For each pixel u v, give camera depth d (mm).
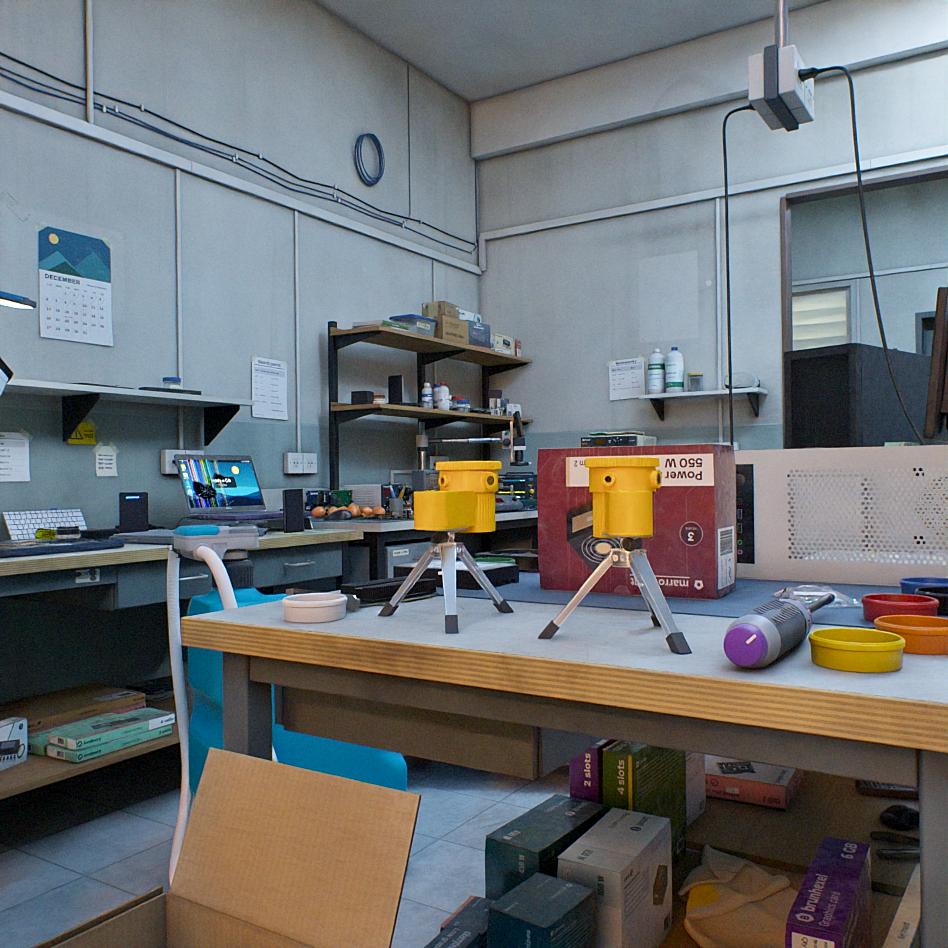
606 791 1559
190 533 1920
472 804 2485
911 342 6151
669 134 4290
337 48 3901
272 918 803
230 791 884
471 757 900
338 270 3891
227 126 3359
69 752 2154
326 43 3840
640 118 4326
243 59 3432
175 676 2131
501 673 746
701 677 653
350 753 1953
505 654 745
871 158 3802
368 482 4052
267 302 3526
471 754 900
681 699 661
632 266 4398
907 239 6160
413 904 1906
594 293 4511
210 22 3295
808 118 1715
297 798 839
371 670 822
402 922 1829
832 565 1177
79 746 2160
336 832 803
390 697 853
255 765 881
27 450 2675
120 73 2965
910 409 2379
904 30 3662
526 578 1277
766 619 679
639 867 1330
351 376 3958
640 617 926
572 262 4577
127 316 2978
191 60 3218
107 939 822
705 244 4198
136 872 2078
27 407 2678
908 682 625
